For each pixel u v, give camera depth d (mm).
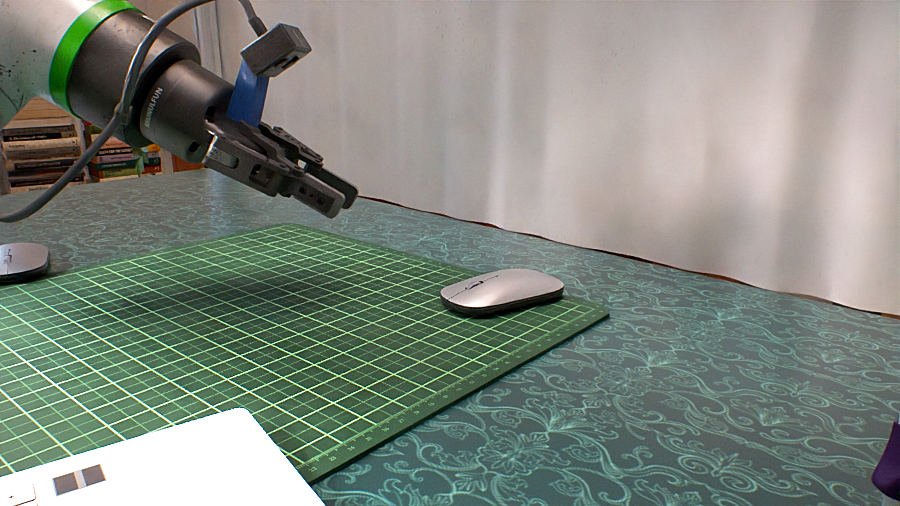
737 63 612
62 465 339
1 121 552
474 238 793
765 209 616
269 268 676
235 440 362
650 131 685
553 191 773
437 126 881
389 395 431
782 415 414
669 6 646
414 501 336
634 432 396
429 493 342
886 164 546
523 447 381
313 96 1039
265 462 343
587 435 393
